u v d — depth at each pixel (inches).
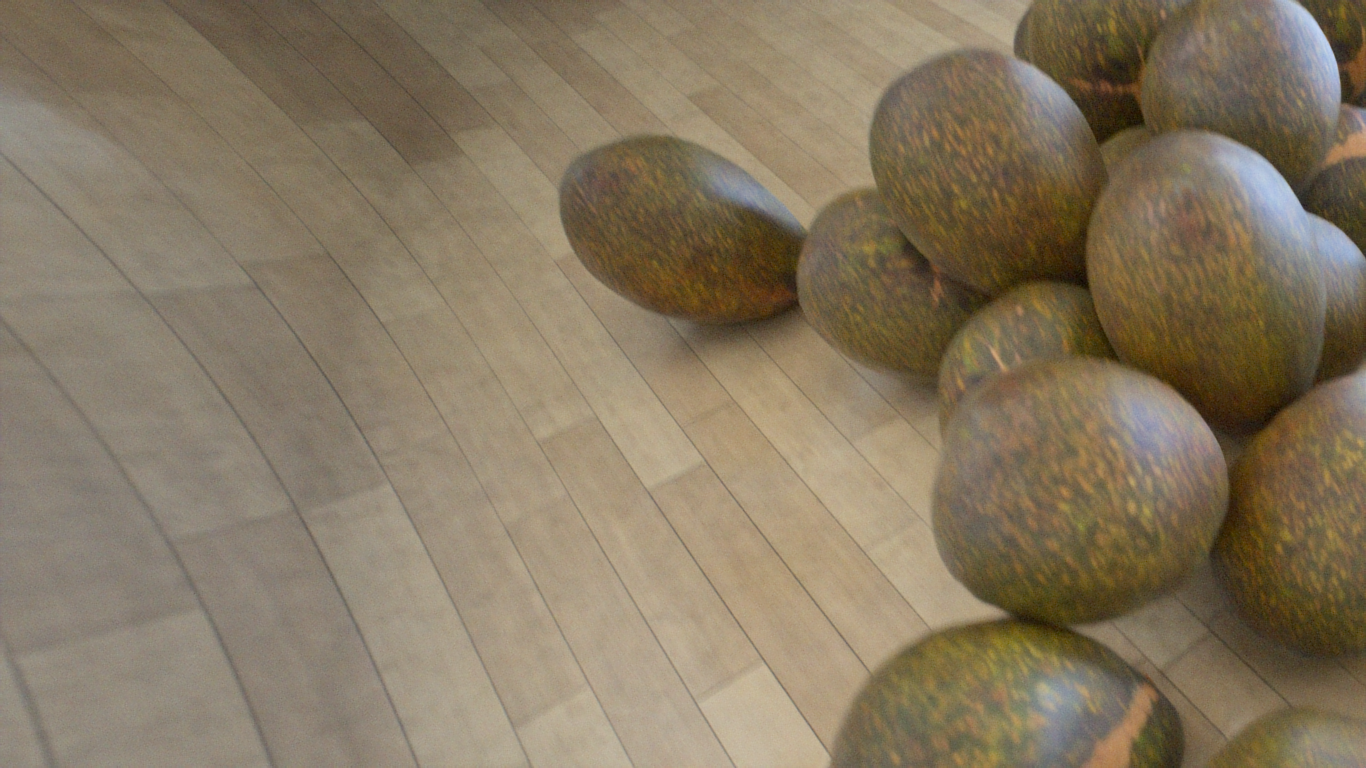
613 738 11.64
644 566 13.38
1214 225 10.17
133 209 18.47
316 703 11.97
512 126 21.55
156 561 13.41
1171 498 9.48
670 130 21.55
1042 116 11.96
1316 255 11.20
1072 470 8.92
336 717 11.84
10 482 14.26
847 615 12.86
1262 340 10.85
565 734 11.67
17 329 16.23
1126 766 9.29
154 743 11.72
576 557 13.47
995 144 11.69
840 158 20.73
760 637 12.62
